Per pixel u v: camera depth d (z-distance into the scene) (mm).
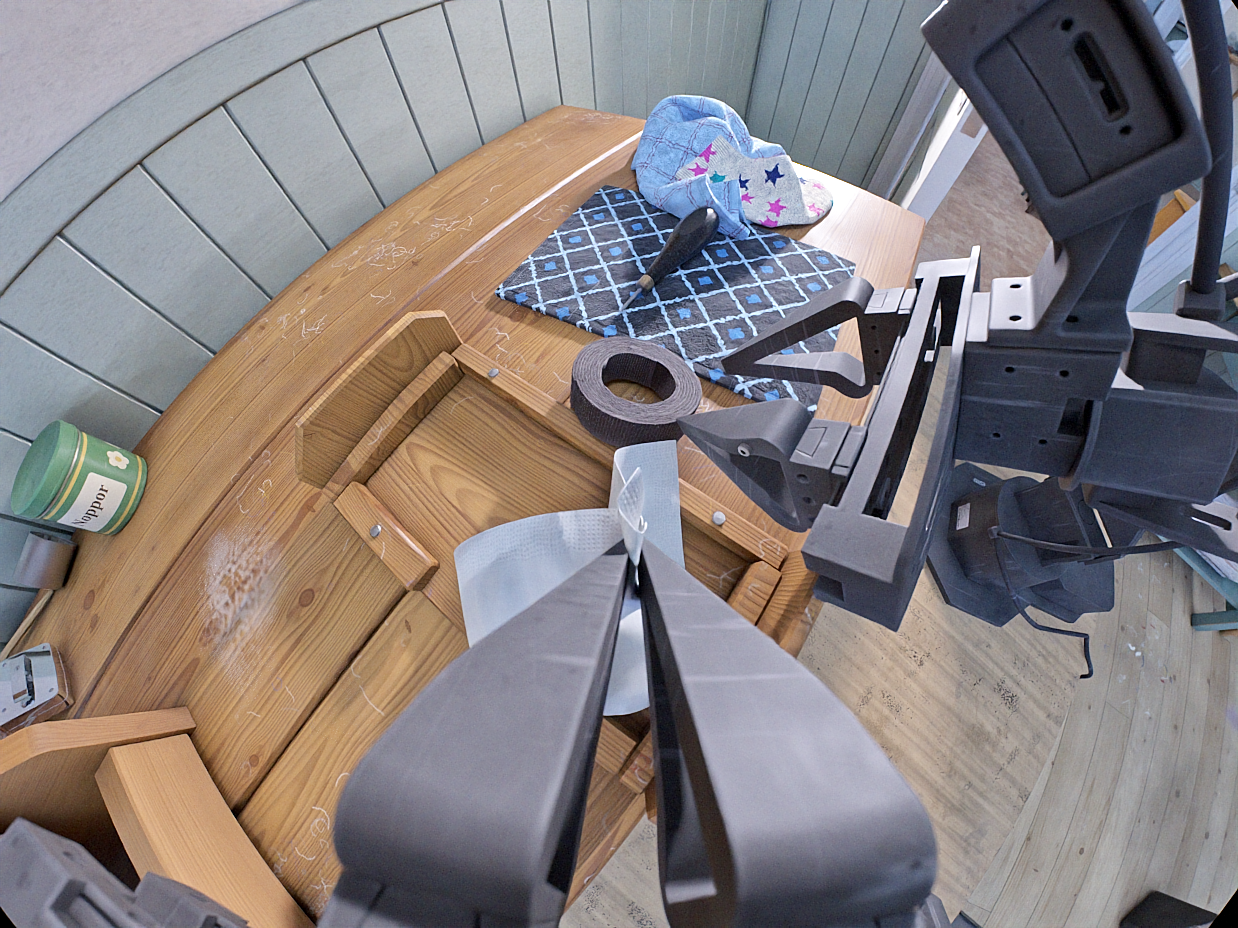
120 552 220
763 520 212
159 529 228
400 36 281
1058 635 307
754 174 318
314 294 330
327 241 364
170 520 231
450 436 238
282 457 249
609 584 67
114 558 218
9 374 149
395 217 377
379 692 181
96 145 139
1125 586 754
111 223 179
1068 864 467
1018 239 1483
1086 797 534
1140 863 396
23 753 68
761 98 972
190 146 201
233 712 172
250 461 252
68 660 177
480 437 237
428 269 327
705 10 592
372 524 201
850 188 361
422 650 191
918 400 114
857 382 150
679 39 601
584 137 430
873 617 83
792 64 834
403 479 227
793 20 730
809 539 83
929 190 397
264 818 146
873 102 791
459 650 191
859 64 732
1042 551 274
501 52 378
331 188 333
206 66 171
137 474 240
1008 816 236
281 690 180
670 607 59
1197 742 488
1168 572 738
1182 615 669
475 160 423
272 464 247
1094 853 458
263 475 244
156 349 261
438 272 323
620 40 502
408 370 228
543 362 269
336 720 174
